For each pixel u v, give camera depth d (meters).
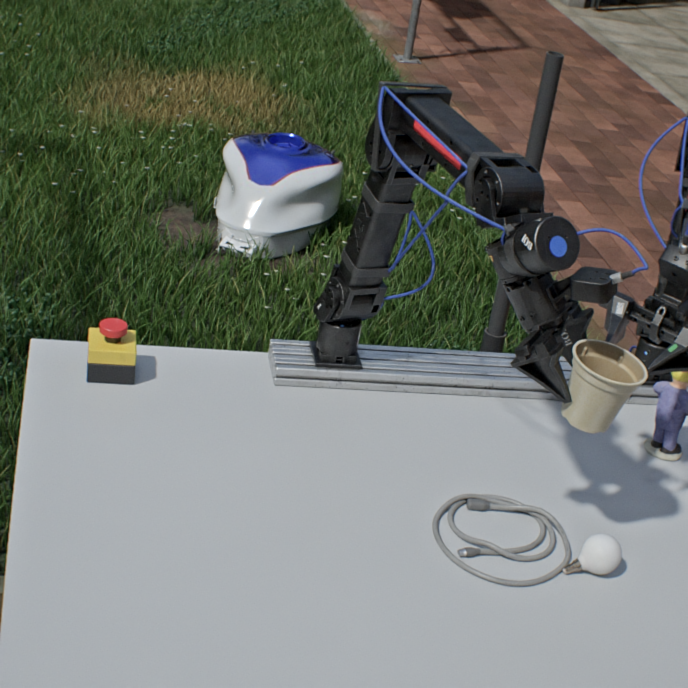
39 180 4.359
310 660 1.428
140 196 4.259
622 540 1.723
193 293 3.692
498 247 1.528
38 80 5.339
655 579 1.654
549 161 5.347
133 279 3.689
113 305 3.605
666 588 1.639
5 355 3.267
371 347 2.039
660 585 1.644
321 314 1.937
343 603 1.526
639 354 2.068
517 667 1.466
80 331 3.418
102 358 1.864
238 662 1.408
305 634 1.467
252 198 4.037
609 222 4.828
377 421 1.906
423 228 1.728
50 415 1.788
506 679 1.445
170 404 1.862
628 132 5.913
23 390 3.135
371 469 1.791
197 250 4.014
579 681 1.458
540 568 1.643
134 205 4.196
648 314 1.674
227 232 4.041
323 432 1.857
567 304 1.572
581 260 4.458
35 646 1.376
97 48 5.690
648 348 2.051
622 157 5.561
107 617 1.439
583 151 5.546
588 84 6.559
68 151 4.527
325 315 1.926
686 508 1.815
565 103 6.169
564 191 5.051
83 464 1.697
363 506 1.709
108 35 5.880
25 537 1.541
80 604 1.451
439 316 3.898
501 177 1.521
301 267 3.877
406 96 1.695
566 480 1.837
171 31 6.050
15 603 1.433
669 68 7.183
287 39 6.195
